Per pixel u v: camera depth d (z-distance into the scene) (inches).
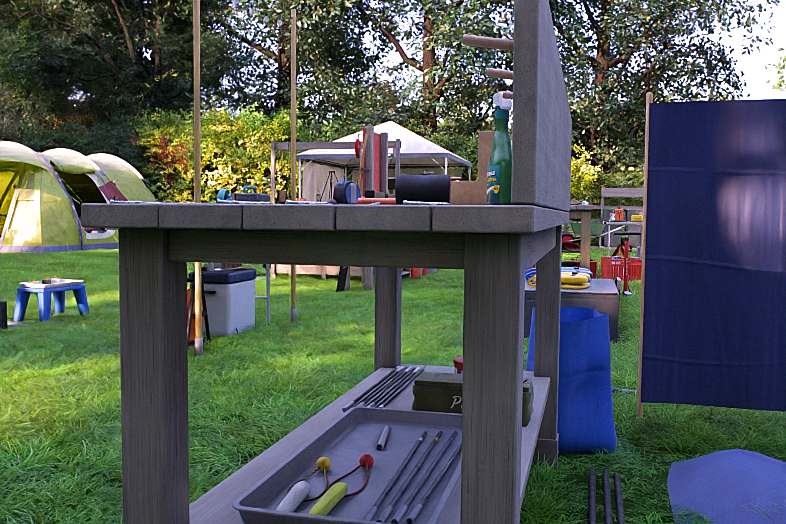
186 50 925.29
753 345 106.01
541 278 87.37
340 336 181.34
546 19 38.58
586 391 96.43
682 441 98.49
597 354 95.63
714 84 840.01
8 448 93.55
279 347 162.51
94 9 920.90
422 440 61.81
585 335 94.87
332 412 71.53
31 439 98.29
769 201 103.44
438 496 49.92
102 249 564.26
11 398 118.64
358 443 61.38
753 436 100.89
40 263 410.79
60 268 371.27
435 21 761.07
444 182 49.67
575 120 934.18
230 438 97.52
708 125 104.87
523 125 33.80
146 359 41.83
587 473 88.98
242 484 52.24
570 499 80.78
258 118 778.05
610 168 886.54
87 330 186.01
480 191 75.74
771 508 75.09
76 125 896.14
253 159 781.43
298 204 36.55
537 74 33.59
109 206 39.38
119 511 75.01
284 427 104.97
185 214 38.16
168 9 951.57
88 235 567.39
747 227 104.48
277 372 141.19
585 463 91.89
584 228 224.59
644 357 110.42
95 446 94.31
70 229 547.46
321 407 115.30
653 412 114.85
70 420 106.50
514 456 36.99
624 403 118.34
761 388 106.45
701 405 117.55
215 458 91.95
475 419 37.36
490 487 37.37
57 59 884.40
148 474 42.25
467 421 37.47
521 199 34.02
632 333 192.28
